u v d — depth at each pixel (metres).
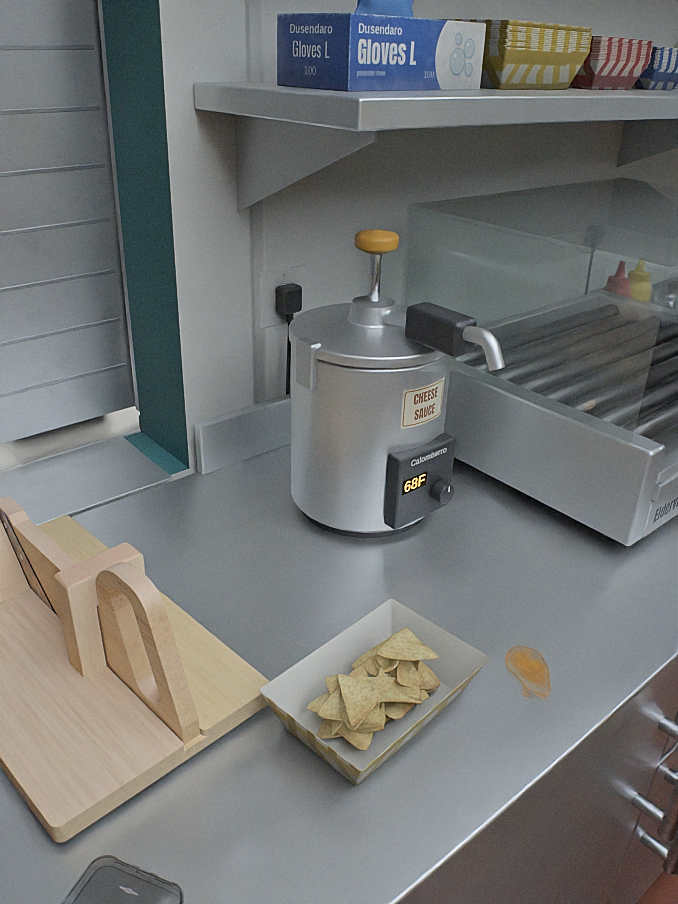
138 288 1.083
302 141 0.866
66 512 1.007
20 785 0.607
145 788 0.642
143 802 0.629
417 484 0.934
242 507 1.036
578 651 0.806
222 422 1.094
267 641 0.807
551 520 1.029
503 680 0.766
